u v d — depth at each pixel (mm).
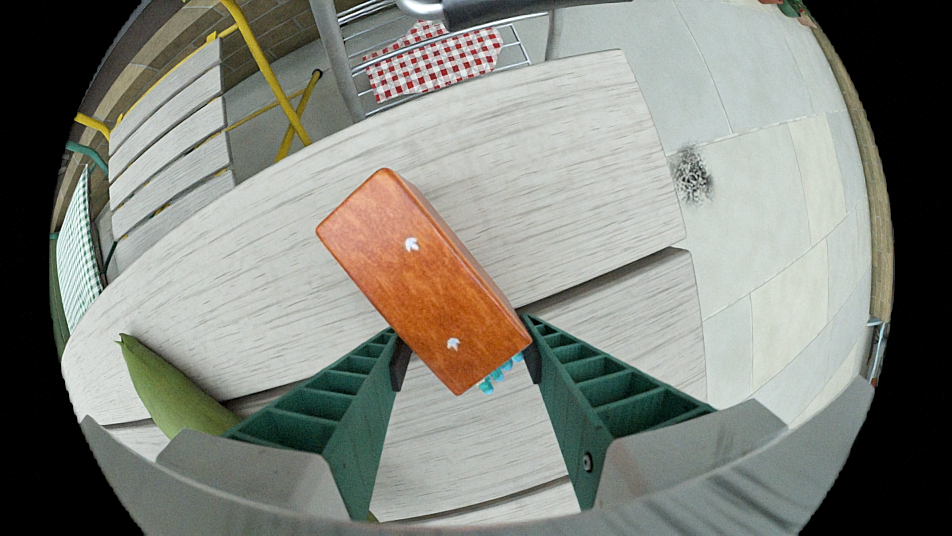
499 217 121
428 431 132
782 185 876
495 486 138
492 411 131
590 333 128
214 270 119
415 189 98
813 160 868
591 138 118
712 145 849
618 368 66
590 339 129
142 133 350
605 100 116
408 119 114
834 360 1032
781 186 876
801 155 863
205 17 423
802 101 829
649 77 815
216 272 119
